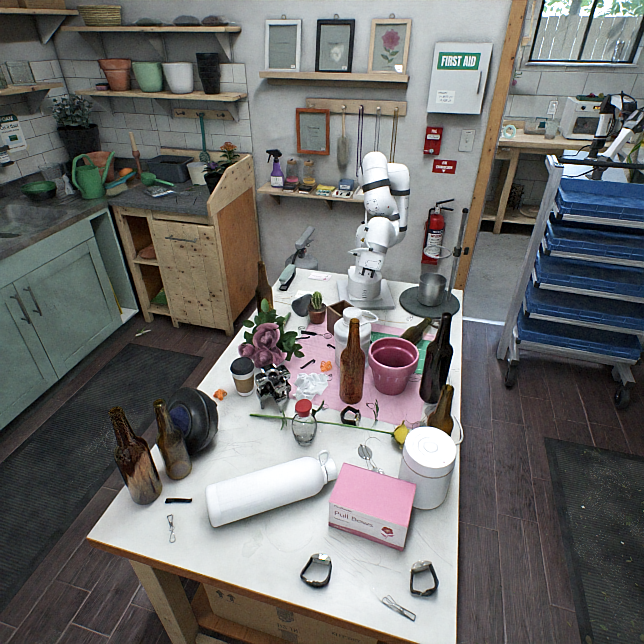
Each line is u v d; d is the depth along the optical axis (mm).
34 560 1689
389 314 1565
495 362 2686
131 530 896
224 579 817
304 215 2922
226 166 2726
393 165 1409
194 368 2636
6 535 1771
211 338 2891
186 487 980
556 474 2012
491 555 1709
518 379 2558
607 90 3923
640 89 3855
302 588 804
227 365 1330
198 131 2788
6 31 2445
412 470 881
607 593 1591
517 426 2258
